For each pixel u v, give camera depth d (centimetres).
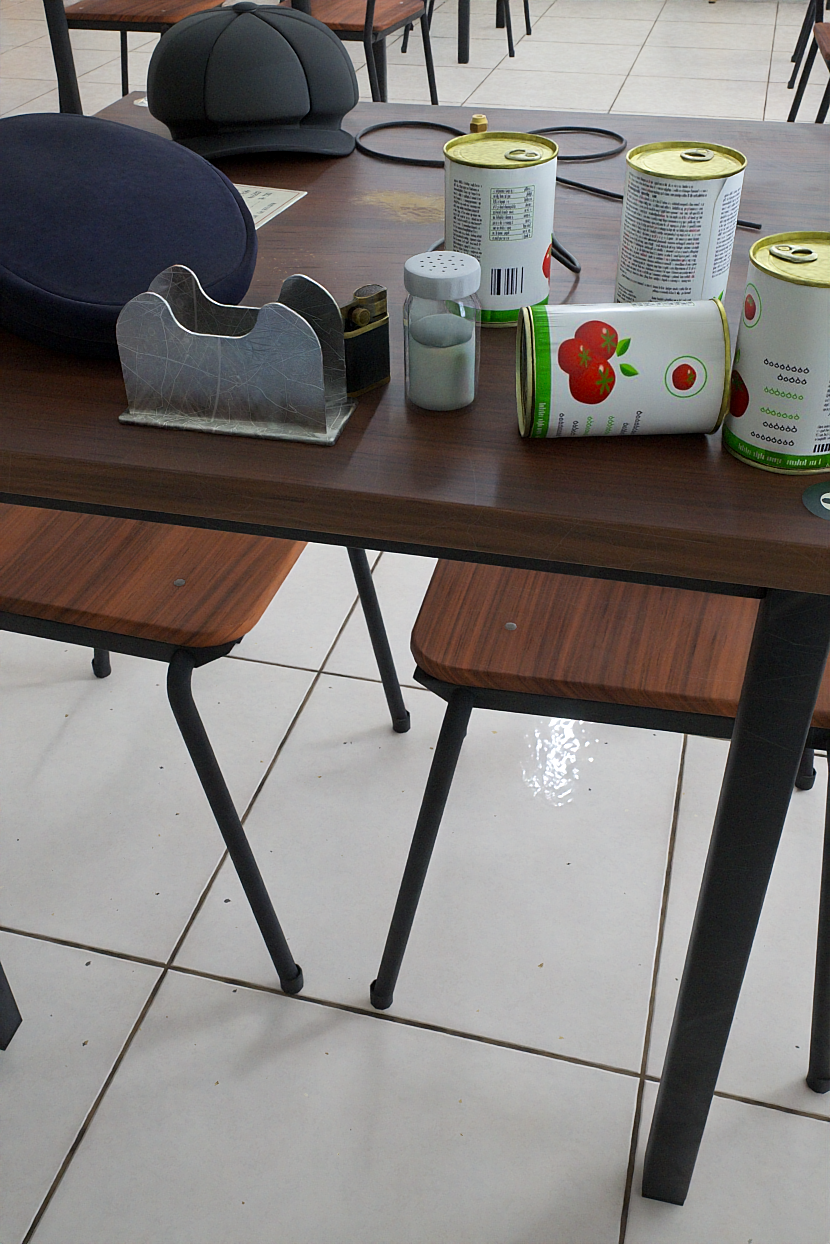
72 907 135.4
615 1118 114.1
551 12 542.3
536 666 98.0
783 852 140.4
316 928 132.6
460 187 76.0
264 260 91.6
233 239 79.8
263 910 118.4
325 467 66.0
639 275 76.6
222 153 107.4
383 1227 106.2
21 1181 110.0
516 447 67.5
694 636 100.8
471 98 421.5
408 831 143.9
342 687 165.6
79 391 74.0
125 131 82.8
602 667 97.7
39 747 156.7
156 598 106.4
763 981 126.2
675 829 143.6
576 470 65.3
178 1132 113.6
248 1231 106.0
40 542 113.9
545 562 69.1
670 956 128.9
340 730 158.5
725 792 76.0
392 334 80.2
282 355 65.6
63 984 127.2
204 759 106.8
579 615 103.4
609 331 63.4
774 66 453.1
